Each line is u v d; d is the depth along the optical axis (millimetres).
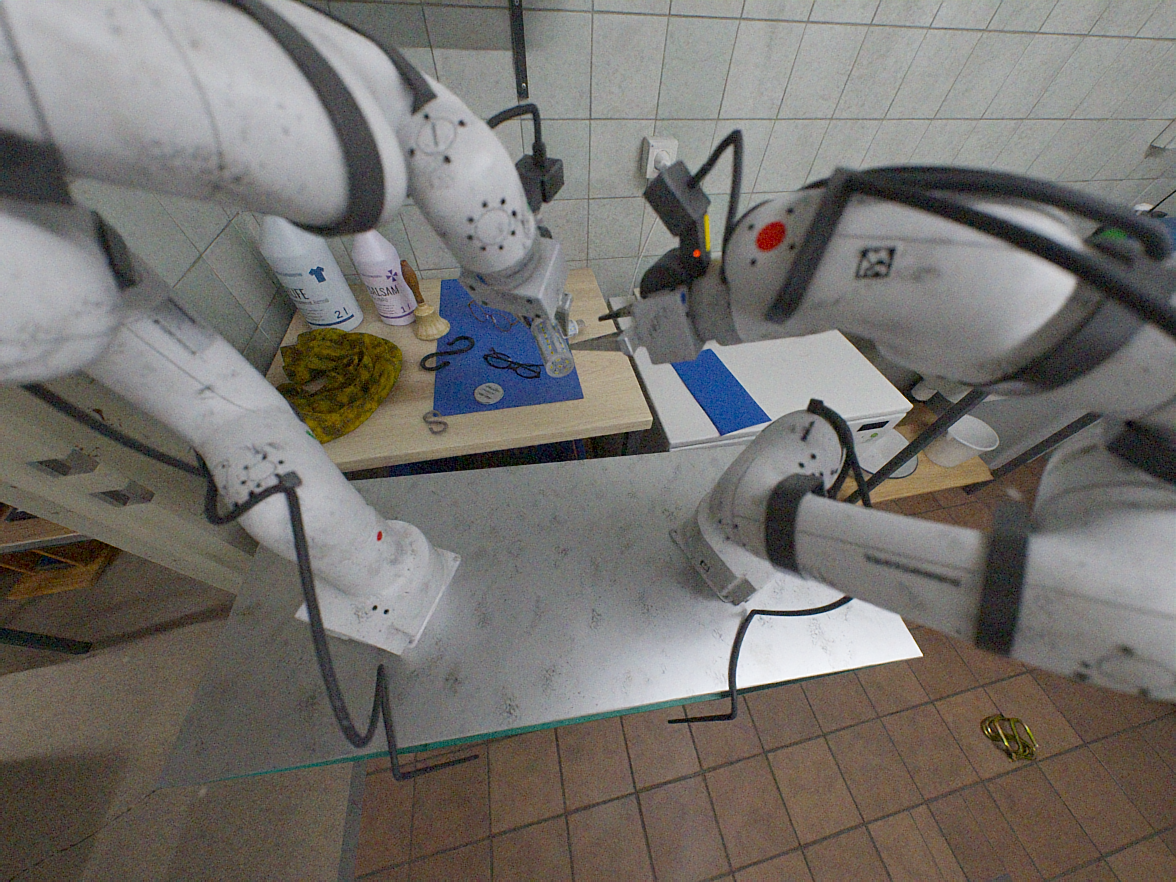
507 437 679
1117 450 200
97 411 485
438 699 439
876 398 858
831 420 347
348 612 423
